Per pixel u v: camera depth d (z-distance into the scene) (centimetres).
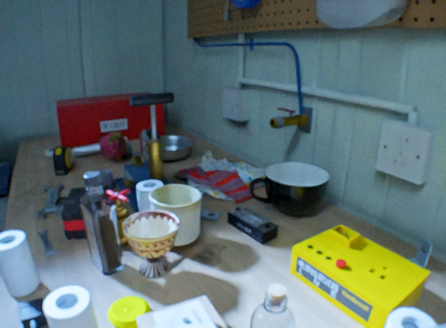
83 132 97.0
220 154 91.8
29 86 105.0
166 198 50.8
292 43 66.1
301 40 63.6
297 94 67.9
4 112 102.7
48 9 100.1
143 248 37.3
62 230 50.8
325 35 57.9
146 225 43.0
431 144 42.0
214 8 85.9
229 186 66.4
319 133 64.4
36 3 97.2
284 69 69.9
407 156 44.6
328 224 54.2
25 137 109.5
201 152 93.4
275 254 46.1
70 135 95.1
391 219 52.3
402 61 45.4
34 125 110.1
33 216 54.8
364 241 40.9
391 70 47.5
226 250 47.1
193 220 46.3
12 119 105.0
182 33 111.9
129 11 115.8
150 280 40.2
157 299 36.8
